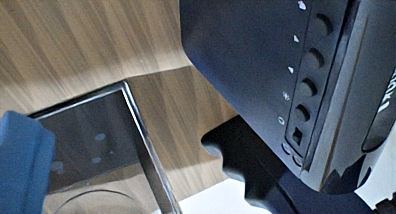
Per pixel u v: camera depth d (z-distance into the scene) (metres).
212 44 0.250
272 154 0.339
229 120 0.355
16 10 0.223
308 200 0.321
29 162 0.112
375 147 0.219
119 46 0.264
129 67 0.279
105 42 0.259
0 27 0.226
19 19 0.227
